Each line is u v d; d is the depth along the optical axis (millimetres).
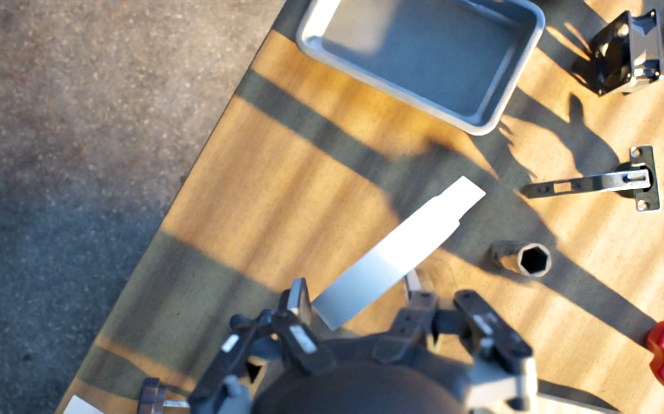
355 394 140
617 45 418
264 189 471
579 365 449
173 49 1359
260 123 474
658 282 447
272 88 474
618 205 451
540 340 452
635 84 414
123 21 1370
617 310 448
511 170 458
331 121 470
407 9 464
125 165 1357
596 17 458
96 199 1359
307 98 472
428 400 144
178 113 1353
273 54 475
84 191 1362
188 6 1360
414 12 464
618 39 416
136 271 476
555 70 458
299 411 142
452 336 457
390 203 464
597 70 455
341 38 467
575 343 450
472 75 459
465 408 167
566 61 458
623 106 454
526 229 456
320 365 186
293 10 475
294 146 471
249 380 222
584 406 438
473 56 459
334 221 466
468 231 459
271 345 237
